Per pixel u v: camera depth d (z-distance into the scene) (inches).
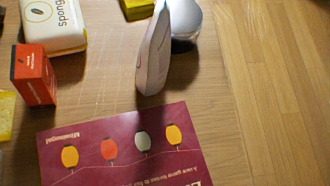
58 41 22.09
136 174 19.70
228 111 23.79
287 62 61.07
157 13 17.79
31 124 21.58
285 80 59.22
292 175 51.40
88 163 19.64
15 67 18.28
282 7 67.12
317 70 61.10
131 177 19.58
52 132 20.21
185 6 23.95
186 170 20.18
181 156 20.53
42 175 19.01
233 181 21.55
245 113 55.24
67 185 18.94
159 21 17.21
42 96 20.37
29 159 20.58
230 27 63.11
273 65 60.37
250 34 62.95
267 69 59.80
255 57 60.67
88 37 25.13
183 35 23.13
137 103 23.19
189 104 23.65
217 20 63.48
